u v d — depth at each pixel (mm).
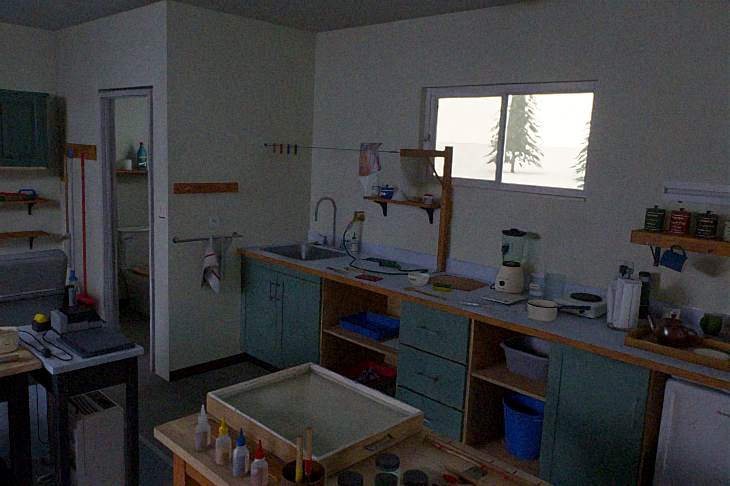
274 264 4164
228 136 4227
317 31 4591
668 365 2342
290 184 4687
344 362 4093
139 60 4088
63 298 3998
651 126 2978
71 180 4975
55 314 2761
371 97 4295
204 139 4095
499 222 3635
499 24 3526
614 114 3101
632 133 3045
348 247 4565
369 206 4397
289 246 4622
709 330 2760
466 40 3695
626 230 3105
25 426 2478
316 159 4769
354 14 3931
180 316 4158
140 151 5729
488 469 1575
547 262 3433
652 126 2975
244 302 4466
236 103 4235
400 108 4113
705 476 2295
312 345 3942
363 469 1559
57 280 3916
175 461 1742
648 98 2978
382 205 4232
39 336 2742
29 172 5158
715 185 2766
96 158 4726
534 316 2885
